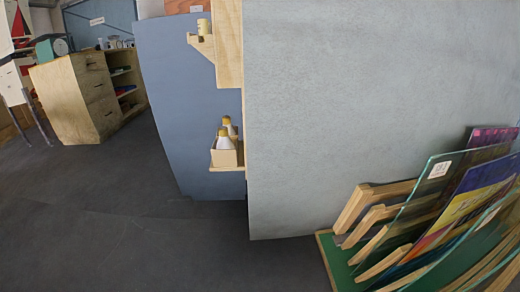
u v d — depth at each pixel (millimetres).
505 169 212
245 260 596
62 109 1150
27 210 626
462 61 296
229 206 842
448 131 429
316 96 345
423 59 301
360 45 289
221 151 428
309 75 321
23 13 734
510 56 266
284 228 635
